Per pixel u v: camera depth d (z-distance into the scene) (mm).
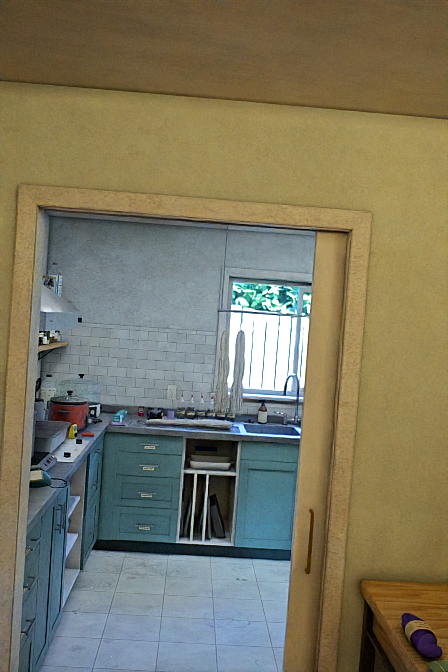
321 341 2253
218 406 4933
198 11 1550
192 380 5396
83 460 3775
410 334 2222
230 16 1564
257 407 5425
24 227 2143
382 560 2243
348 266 2206
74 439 4173
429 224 2212
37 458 3314
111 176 2164
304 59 1789
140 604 4005
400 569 2247
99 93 2154
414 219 2210
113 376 5368
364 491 2233
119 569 4524
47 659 3302
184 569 4608
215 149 2175
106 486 4780
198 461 4887
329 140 2189
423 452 2237
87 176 2161
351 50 1708
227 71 1918
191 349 5387
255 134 2179
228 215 2173
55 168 2155
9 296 2163
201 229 5365
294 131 2184
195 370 5394
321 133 2188
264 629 3796
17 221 2140
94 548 4861
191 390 5398
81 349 5350
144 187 2169
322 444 2265
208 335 5389
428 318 2223
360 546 2238
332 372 2258
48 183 2156
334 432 2226
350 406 2206
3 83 2140
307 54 1754
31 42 1804
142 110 2161
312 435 2262
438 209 2212
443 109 2108
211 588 4318
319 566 2278
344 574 2239
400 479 2236
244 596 4230
